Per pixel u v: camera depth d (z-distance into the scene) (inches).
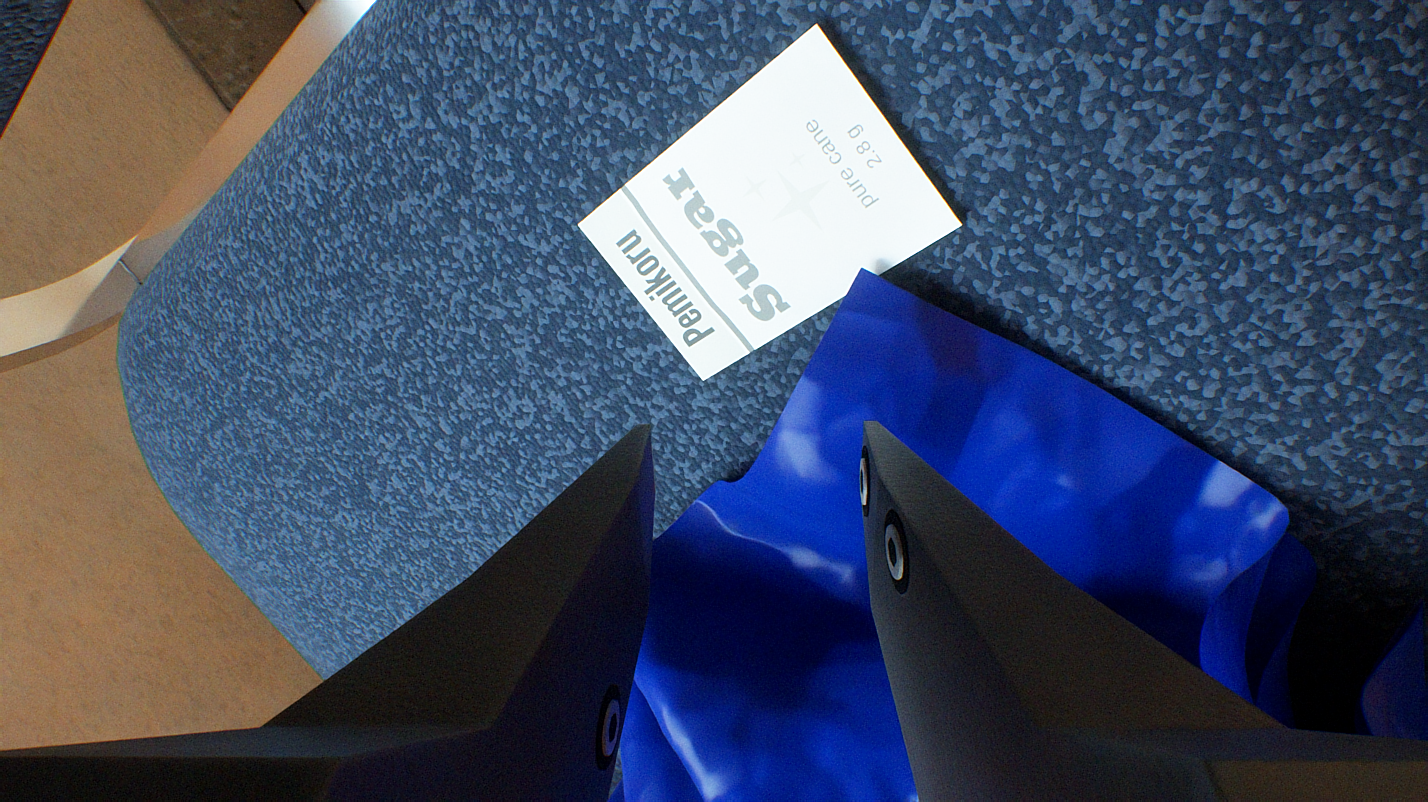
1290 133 5.92
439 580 11.63
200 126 28.34
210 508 13.08
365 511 11.56
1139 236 6.48
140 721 22.50
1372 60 5.65
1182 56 5.91
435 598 11.85
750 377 8.30
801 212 7.21
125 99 27.03
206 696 23.62
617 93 7.51
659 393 8.79
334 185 9.38
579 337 8.86
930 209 6.84
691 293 8.00
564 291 8.68
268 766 2.06
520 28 7.69
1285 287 6.30
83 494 23.19
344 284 9.82
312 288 10.09
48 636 21.80
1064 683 2.97
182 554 24.28
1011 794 3.06
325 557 12.43
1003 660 3.09
